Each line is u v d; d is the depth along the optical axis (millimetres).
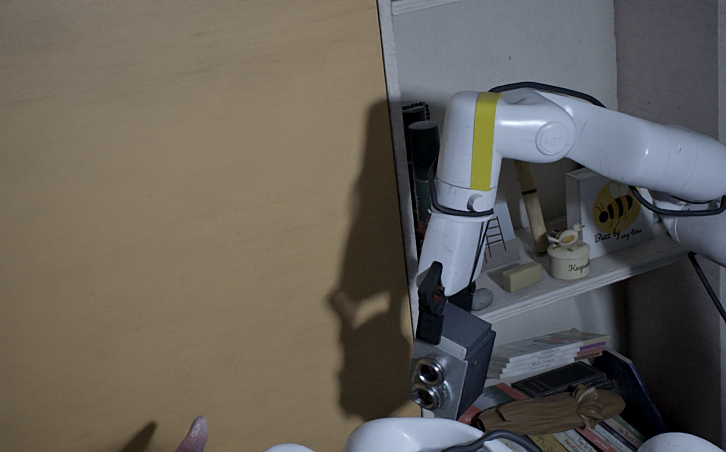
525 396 2252
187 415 1707
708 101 1998
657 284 2253
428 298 1481
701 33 1970
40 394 1601
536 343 2210
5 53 1459
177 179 1602
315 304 1749
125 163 1564
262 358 1735
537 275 1967
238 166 1636
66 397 1619
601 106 1589
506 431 1080
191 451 1488
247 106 1617
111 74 1524
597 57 2167
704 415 2230
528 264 1970
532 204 2064
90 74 1512
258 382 1744
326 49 1645
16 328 1561
